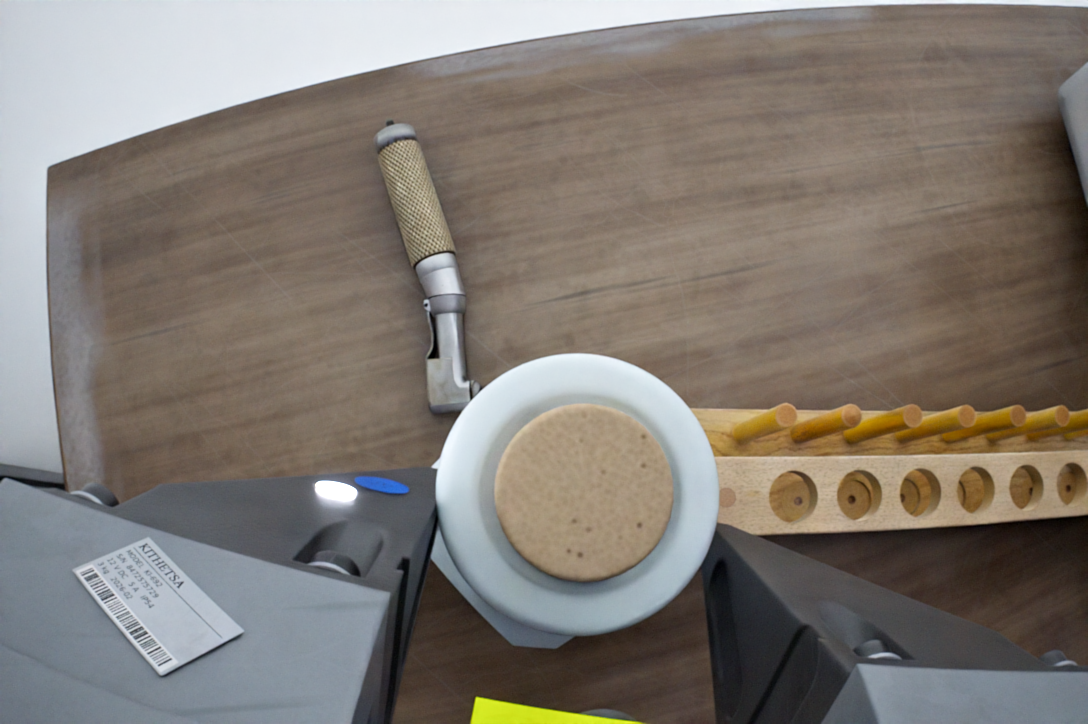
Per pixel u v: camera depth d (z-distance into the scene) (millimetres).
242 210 237
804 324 247
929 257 257
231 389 226
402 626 88
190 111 282
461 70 254
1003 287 258
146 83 253
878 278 253
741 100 262
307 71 284
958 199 263
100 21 210
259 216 237
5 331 421
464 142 249
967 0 335
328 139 245
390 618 71
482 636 219
